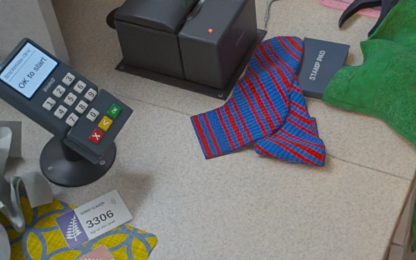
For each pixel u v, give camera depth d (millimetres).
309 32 1173
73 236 973
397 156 1007
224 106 1088
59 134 953
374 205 962
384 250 920
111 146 1060
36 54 970
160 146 1057
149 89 1129
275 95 1079
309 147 1005
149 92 1125
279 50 1148
